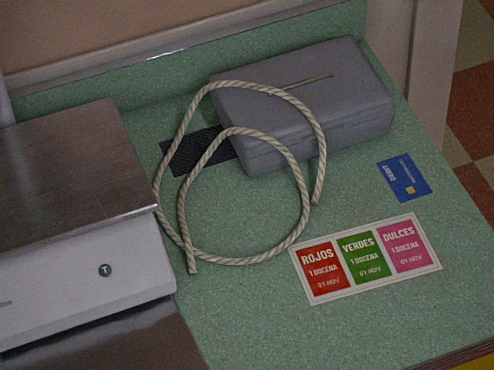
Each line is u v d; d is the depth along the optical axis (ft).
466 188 9.600
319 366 5.127
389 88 6.193
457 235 5.557
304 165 5.871
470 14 10.932
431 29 6.633
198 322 5.295
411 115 6.063
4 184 5.408
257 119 5.714
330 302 5.339
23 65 5.767
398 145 5.934
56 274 5.209
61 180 5.411
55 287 5.198
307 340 5.214
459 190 5.733
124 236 5.288
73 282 5.215
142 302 5.320
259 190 5.778
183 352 5.195
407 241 5.537
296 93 5.818
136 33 5.890
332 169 5.848
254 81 5.882
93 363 5.177
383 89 5.819
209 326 5.279
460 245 5.519
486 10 10.958
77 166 5.463
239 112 5.748
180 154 5.946
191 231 5.629
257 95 5.818
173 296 5.391
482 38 10.721
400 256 5.482
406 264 5.452
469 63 10.522
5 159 5.507
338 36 6.339
